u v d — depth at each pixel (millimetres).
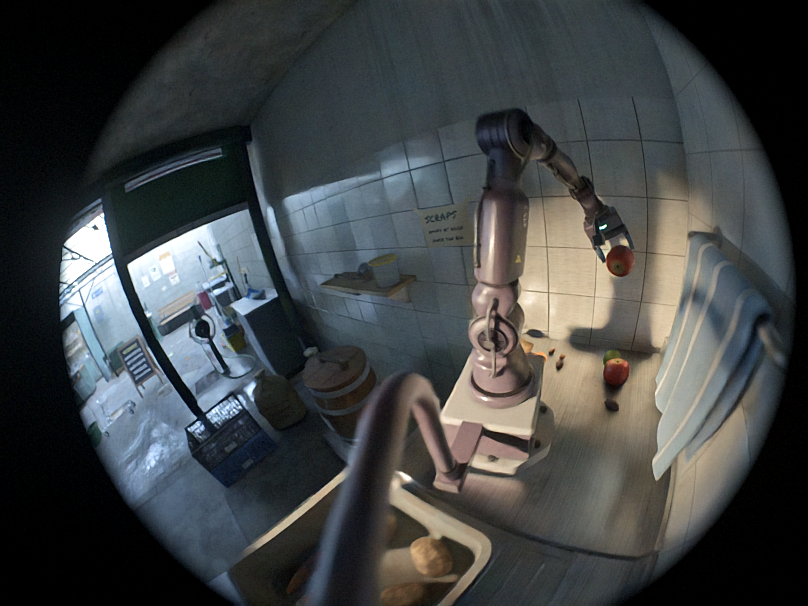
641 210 498
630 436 413
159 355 1152
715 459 137
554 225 678
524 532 313
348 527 73
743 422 107
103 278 3063
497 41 474
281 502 1114
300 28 628
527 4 347
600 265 640
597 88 410
